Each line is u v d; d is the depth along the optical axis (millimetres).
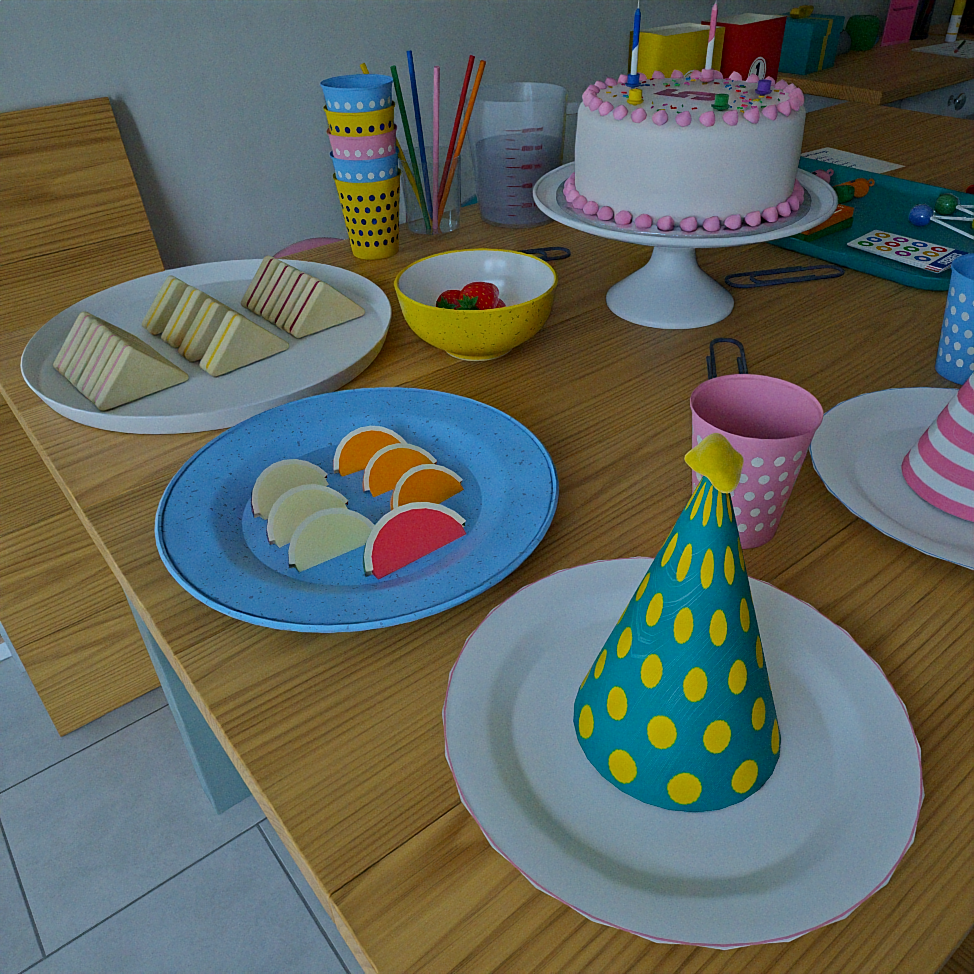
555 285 722
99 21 1104
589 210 731
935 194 1071
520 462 582
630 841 371
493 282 808
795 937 320
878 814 365
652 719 369
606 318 818
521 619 469
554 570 520
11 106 1086
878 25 1987
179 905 1110
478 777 386
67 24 1084
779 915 330
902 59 1901
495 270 803
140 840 1189
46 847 1185
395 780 401
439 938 340
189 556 509
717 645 350
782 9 1929
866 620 477
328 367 746
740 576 346
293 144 1347
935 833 370
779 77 1788
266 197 1359
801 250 932
